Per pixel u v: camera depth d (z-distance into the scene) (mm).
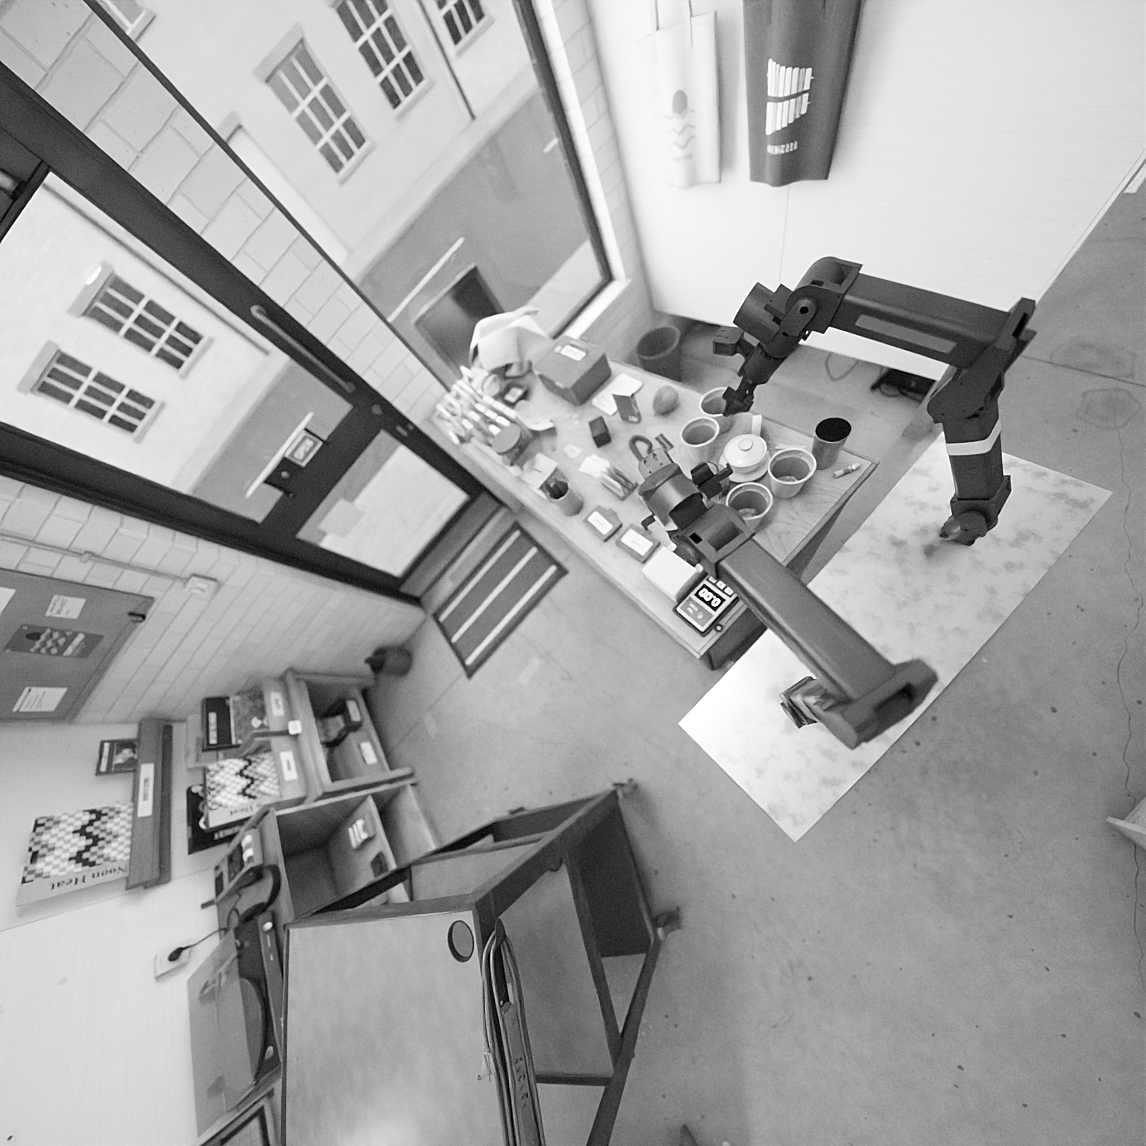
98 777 1282
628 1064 728
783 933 1121
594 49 1076
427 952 602
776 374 1844
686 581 715
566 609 1928
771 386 1834
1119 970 790
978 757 1057
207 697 1603
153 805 1297
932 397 423
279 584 1588
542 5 964
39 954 889
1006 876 943
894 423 1502
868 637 635
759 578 341
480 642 2105
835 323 433
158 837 1237
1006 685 1082
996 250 827
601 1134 579
